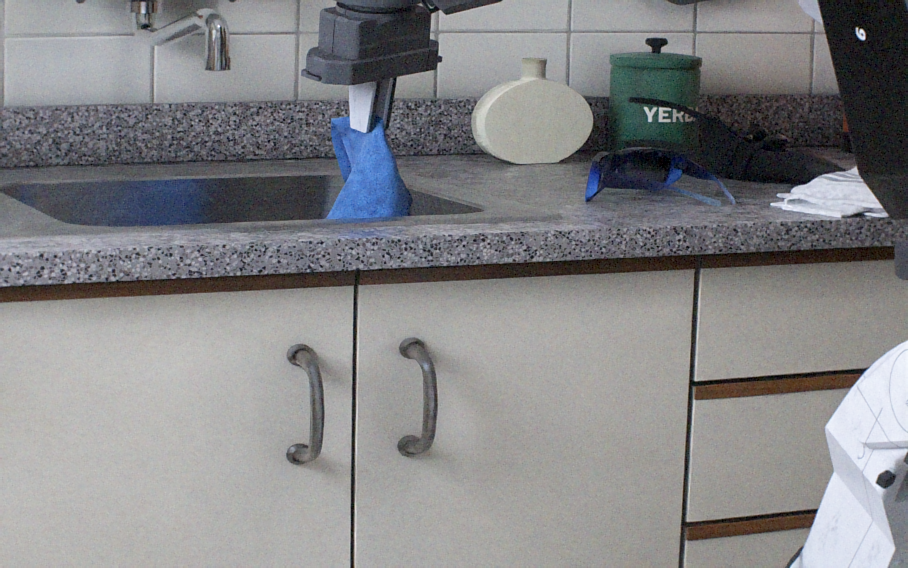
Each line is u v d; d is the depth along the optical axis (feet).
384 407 6.116
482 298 6.166
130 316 5.784
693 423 6.510
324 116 7.822
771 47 8.544
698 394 6.491
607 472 6.430
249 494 6.012
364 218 6.237
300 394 6.013
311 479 6.074
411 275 6.066
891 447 4.887
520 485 6.328
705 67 8.449
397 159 7.845
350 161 6.570
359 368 6.065
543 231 6.106
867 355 6.702
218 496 5.978
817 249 6.555
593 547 6.462
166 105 7.592
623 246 6.210
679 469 6.522
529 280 6.211
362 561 6.183
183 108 7.617
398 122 7.934
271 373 5.968
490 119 7.665
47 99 7.499
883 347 6.719
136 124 7.564
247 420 5.968
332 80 6.198
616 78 7.989
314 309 5.980
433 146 8.004
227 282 5.866
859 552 5.289
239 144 7.721
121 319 5.776
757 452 6.617
